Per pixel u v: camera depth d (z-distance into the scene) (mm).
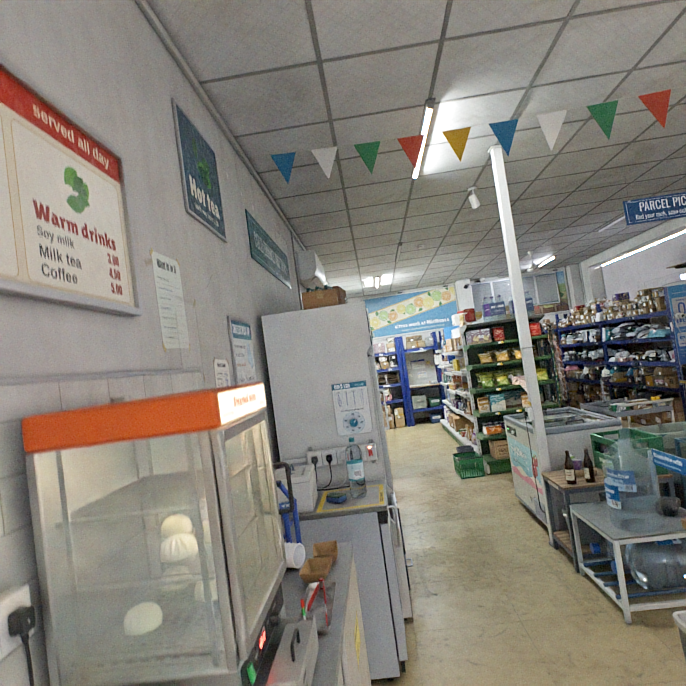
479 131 3532
